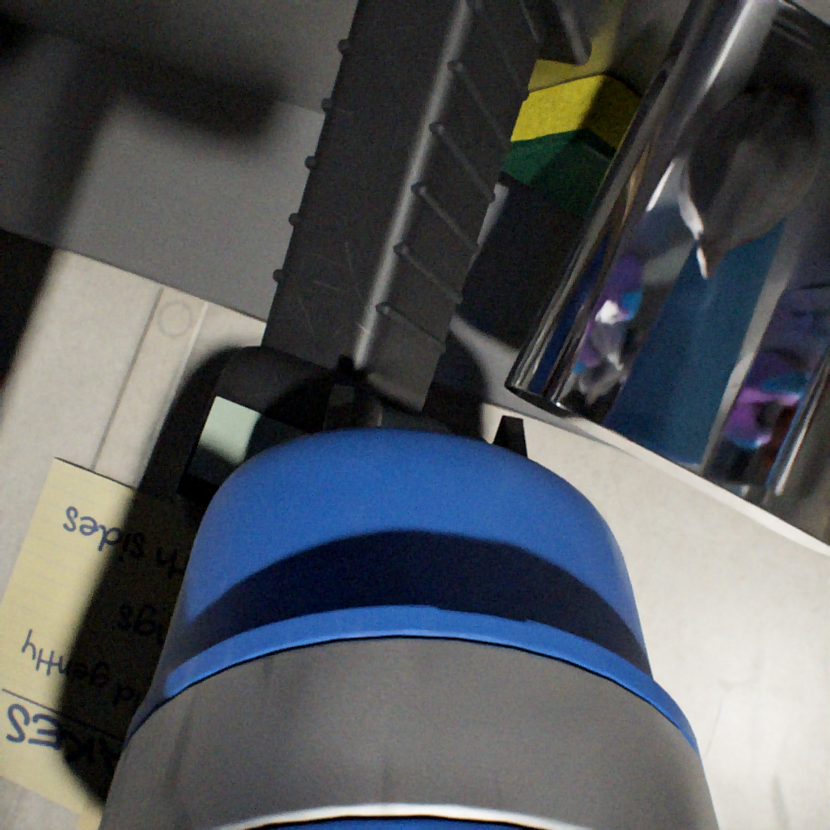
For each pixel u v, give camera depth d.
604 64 0.271
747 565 0.375
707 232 0.188
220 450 0.217
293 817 0.081
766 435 0.191
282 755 0.086
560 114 0.288
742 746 0.368
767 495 0.193
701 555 0.379
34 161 0.447
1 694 0.433
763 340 0.190
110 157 0.438
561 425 0.381
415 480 0.133
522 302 0.390
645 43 0.251
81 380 0.447
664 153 0.188
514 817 0.081
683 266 0.187
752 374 0.190
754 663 0.371
